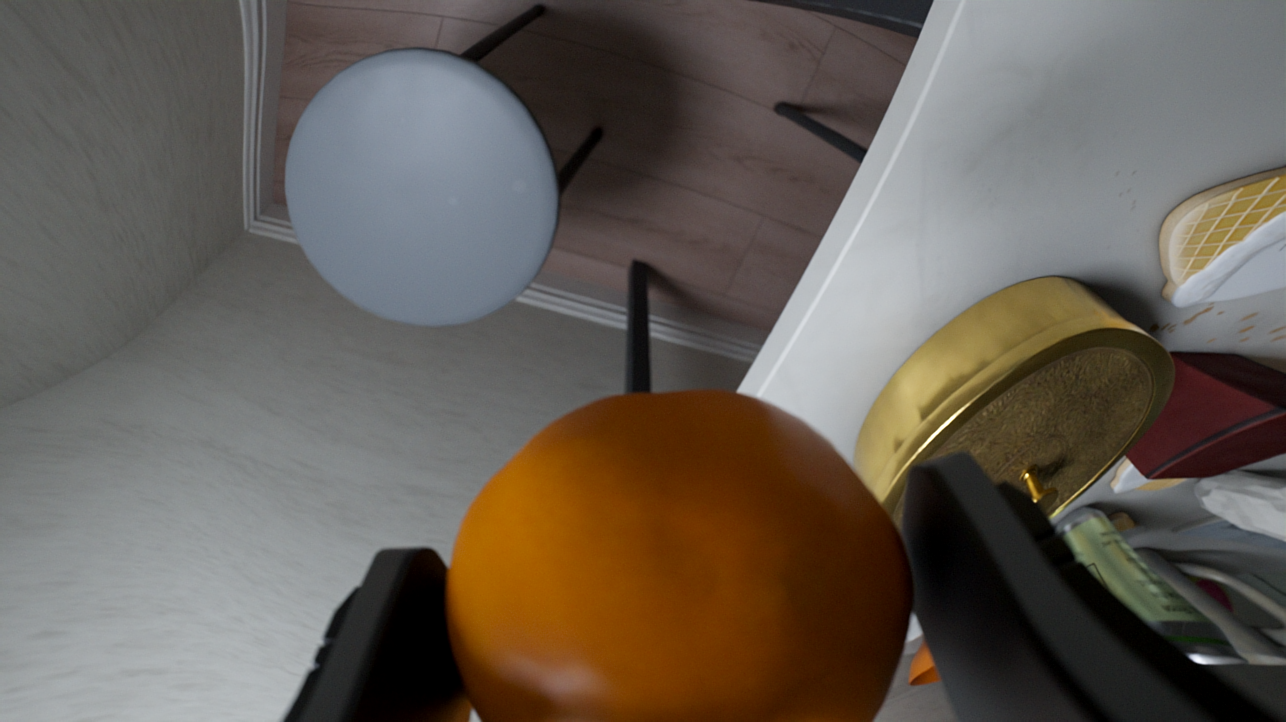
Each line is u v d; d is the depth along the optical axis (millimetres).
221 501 465
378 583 52
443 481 632
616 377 896
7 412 438
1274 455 222
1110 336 164
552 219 497
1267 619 972
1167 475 236
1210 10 128
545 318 955
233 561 421
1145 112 146
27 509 382
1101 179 165
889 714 527
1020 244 191
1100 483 332
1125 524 376
